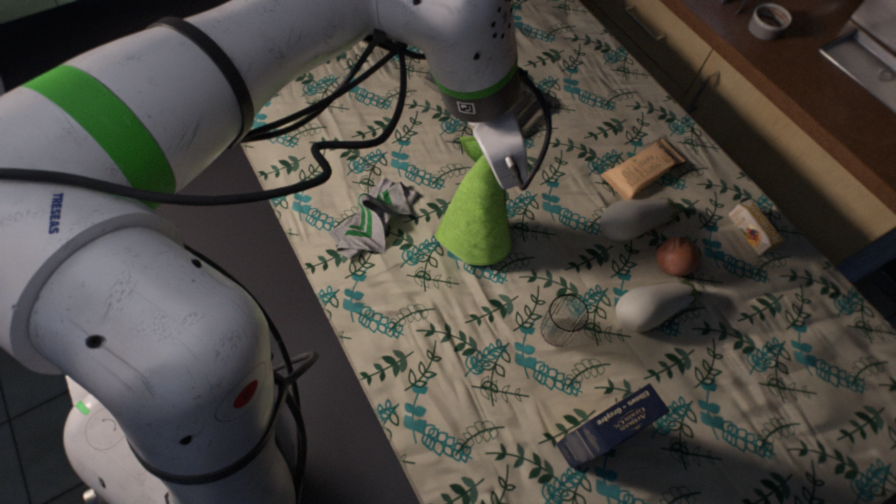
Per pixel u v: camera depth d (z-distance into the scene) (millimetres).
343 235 1085
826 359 998
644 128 1227
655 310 955
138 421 323
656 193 1150
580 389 963
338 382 958
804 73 1284
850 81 1276
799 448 927
